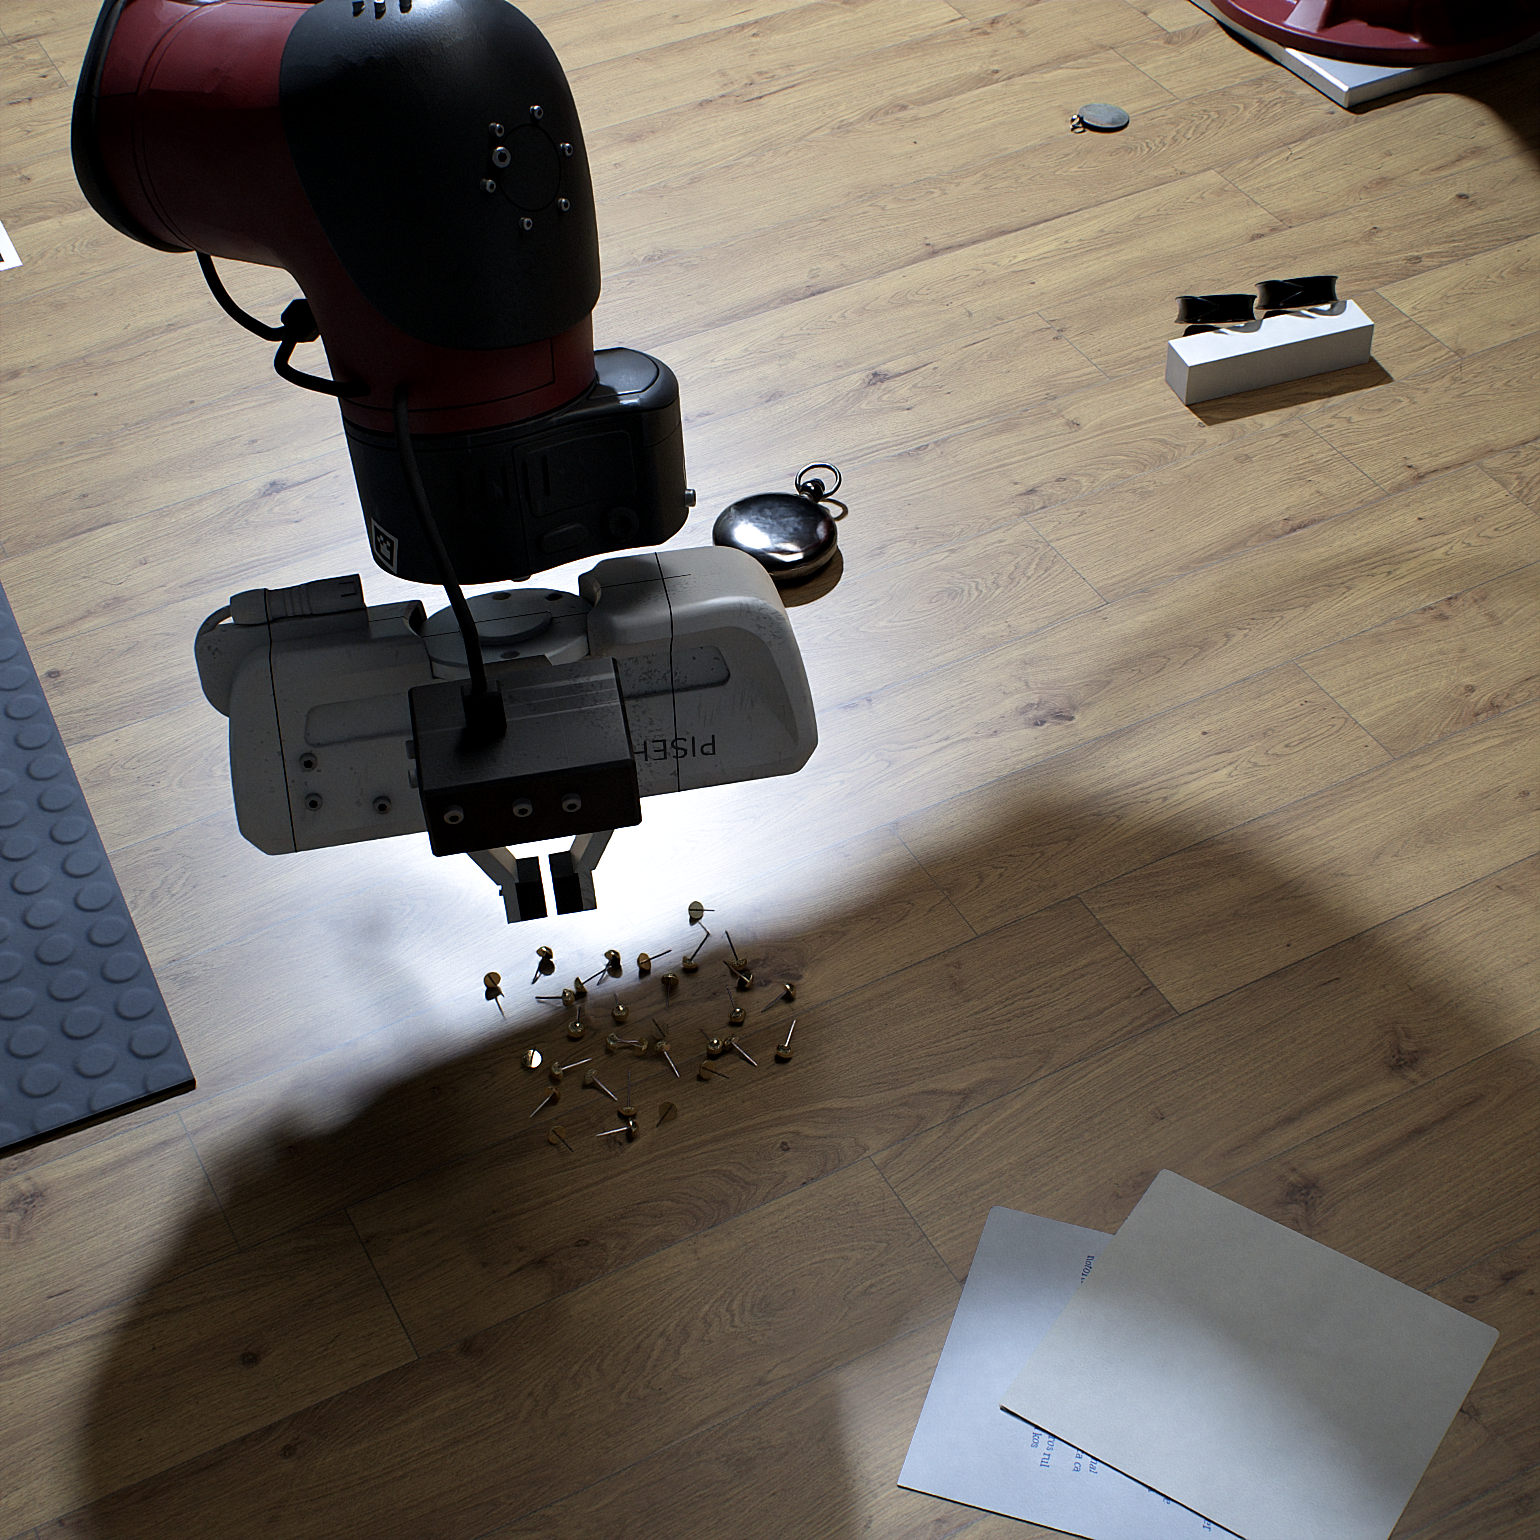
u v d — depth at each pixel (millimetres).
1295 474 1140
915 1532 765
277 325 1253
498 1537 768
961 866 968
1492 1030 901
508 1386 807
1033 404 1185
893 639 1066
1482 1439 782
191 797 1009
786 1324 821
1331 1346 807
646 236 1302
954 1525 767
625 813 782
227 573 1112
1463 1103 878
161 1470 788
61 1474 788
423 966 939
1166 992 919
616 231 1306
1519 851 965
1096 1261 834
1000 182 1330
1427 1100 879
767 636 842
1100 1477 776
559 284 768
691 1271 837
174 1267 844
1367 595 1077
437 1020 920
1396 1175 856
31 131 1403
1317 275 1257
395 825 860
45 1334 826
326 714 841
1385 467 1142
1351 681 1038
